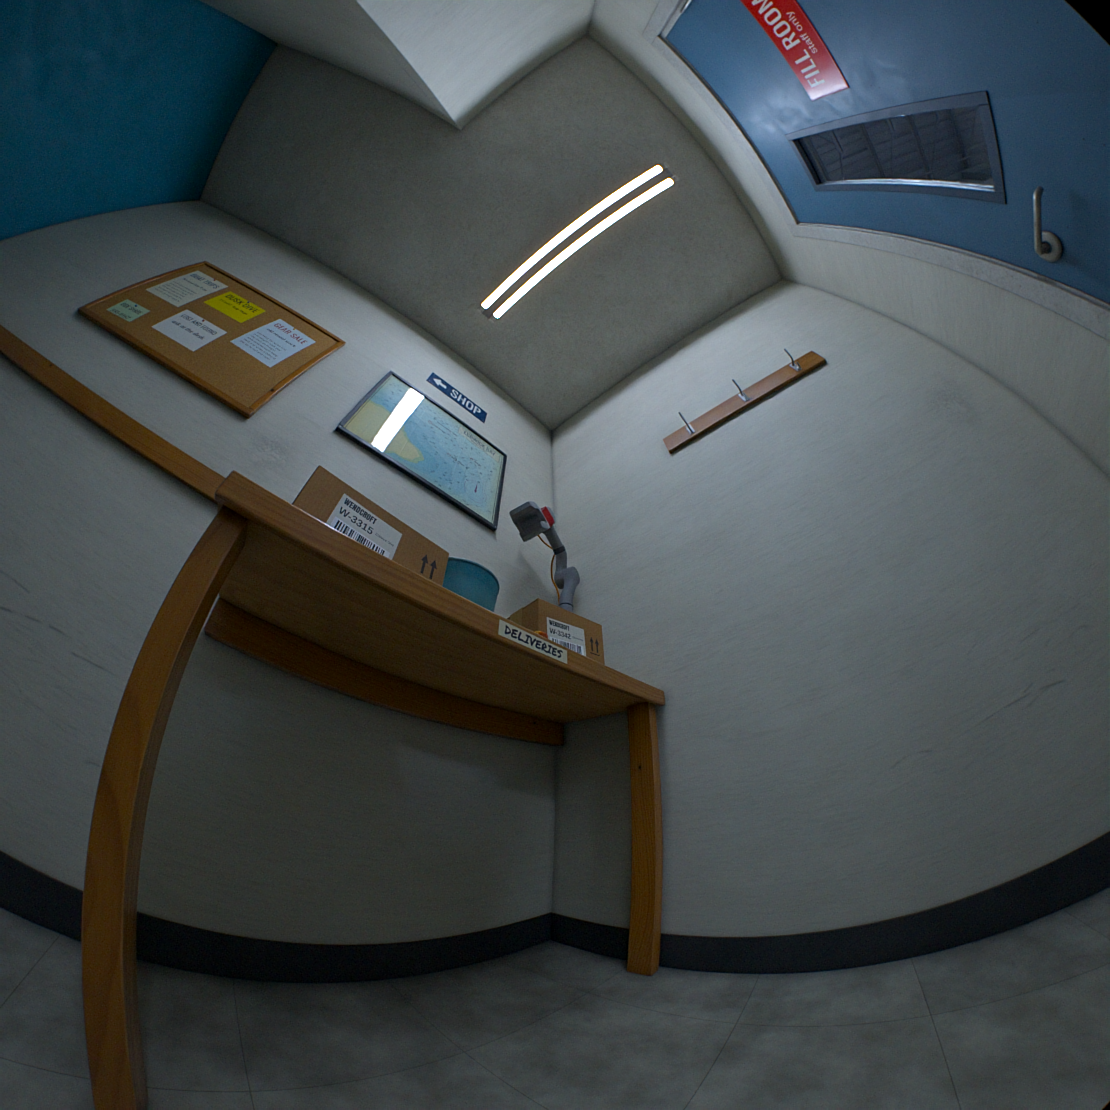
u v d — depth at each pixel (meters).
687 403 1.203
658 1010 0.216
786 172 0.365
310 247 0.973
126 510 0.347
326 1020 0.137
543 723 0.906
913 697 0.328
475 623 0.445
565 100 0.443
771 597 0.680
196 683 0.385
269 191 0.624
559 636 0.702
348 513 0.428
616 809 0.709
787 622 0.624
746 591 0.740
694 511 0.974
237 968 0.151
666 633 0.871
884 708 0.372
